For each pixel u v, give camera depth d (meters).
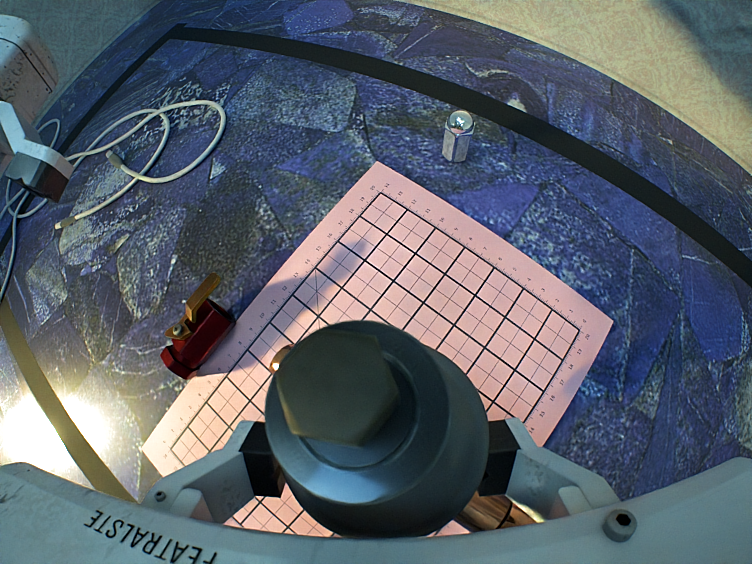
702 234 0.215
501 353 0.208
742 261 0.202
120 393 0.228
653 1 0.174
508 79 0.281
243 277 0.245
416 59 0.299
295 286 0.236
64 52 0.357
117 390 0.229
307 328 0.227
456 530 0.178
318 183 0.263
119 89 0.358
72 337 0.248
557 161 0.249
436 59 0.297
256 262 0.248
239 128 0.293
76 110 0.366
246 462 0.082
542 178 0.245
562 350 0.204
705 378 0.182
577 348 0.203
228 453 0.079
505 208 0.240
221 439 0.209
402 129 0.271
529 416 0.194
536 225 0.234
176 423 0.215
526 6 0.264
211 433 0.211
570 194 0.239
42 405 0.231
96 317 0.251
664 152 0.243
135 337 0.241
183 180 0.282
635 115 0.258
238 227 0.259
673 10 0.167
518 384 0.201
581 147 0.251
